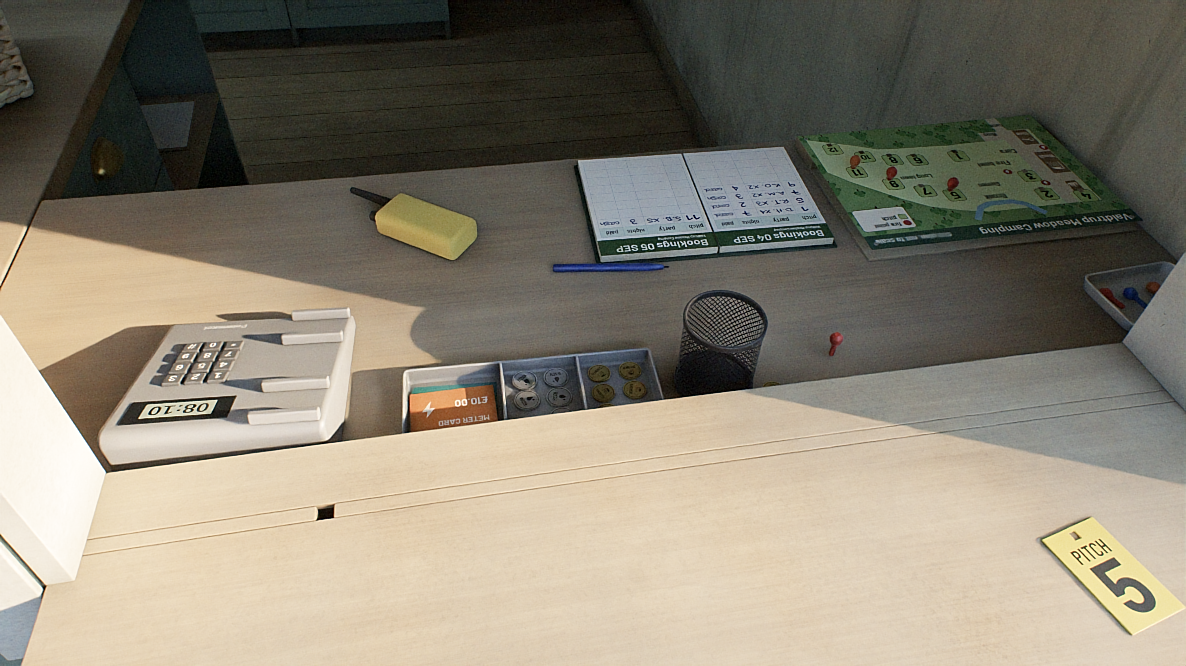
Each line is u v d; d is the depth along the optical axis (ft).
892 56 5.335
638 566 2.171
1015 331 3.105
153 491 2.304
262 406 2.489
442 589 2.114
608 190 3.604
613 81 10.438
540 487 2.339
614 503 2.304
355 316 3.083
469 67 10.604
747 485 2.357
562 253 3.368
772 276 3.295
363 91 10.116
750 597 2.118
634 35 11.341
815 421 2.527
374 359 2.933
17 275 3.199
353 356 2.941
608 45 11.115
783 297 3.210
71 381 2.834
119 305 3.097
